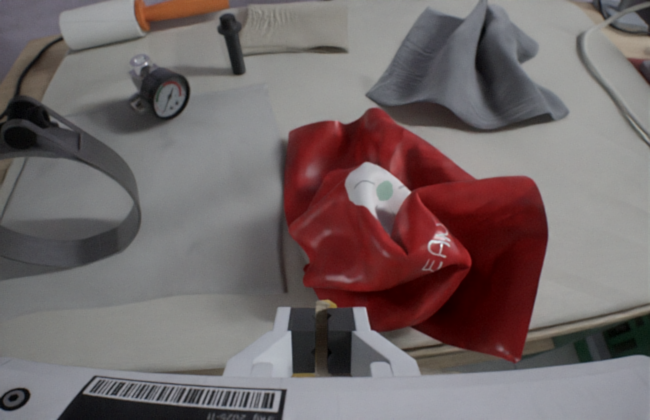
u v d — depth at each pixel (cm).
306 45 42.4
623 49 48.4
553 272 26.9
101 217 30.3
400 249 19.2
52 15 51.2
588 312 25.2
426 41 43.7
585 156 33.4
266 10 46.2
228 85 39.6
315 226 25.3
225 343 24.6
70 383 7.7
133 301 26.1
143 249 28.5
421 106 37.2
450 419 6.9
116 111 37.7
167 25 47.2
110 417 6.8
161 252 28.4
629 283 26.1
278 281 26.9
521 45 37.5
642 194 30.8
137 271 27.5
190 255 28.2
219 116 36.8
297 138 32.7
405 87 38.8
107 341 24.6
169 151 34.3
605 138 34.7
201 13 45.1
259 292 26.5
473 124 34.5
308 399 7.6
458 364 78.2
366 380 8.3
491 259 22.9
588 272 26.8
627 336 78.0
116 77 41.2
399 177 27.9
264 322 25.3
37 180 32.7
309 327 11.8
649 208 29.9
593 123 35.9
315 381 8.2
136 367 23.8
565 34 45.5
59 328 25.0
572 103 37.6
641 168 32.5
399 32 44.9
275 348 10.9
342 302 24.8
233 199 31.1
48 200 31.4
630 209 29.9
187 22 47.4
